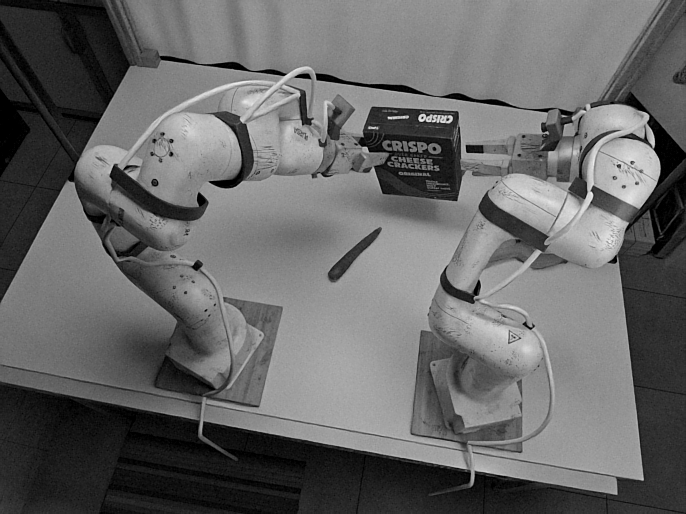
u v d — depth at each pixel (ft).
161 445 5.245
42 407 4.989
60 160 7.122
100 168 1.832
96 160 1.849
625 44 3.619
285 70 4.386
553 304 3.366
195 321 2.388
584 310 3.349
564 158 2.558
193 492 5.036
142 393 3.023
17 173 6.992
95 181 1.829
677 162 6.286
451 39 3.807
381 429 2.942
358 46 4.049
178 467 5.148
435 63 4.039
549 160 2.618
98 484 5.058
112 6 3.923
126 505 4.953
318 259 3.498
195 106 4.197
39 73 6.663
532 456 2.884
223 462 5.177
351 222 3.656
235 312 2.982
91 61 6.260
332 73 4.392
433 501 5.056
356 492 5.083
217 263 3.464
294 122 2.318
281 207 3.707
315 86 2.140
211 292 2.376
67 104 7.141
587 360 3.177
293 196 3.759
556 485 2.887
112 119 4.107
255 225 3.625
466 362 2.661
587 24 3.536
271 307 3.267
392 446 2.906
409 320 3.287
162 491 5.027
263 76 4.393
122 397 3.008
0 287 6.119
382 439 2.924
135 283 2.420
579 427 2.970
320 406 3.001
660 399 5.614
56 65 6.467
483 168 2.818
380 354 3.169
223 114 1.863
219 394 2.982
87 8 5.536
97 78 6.519
